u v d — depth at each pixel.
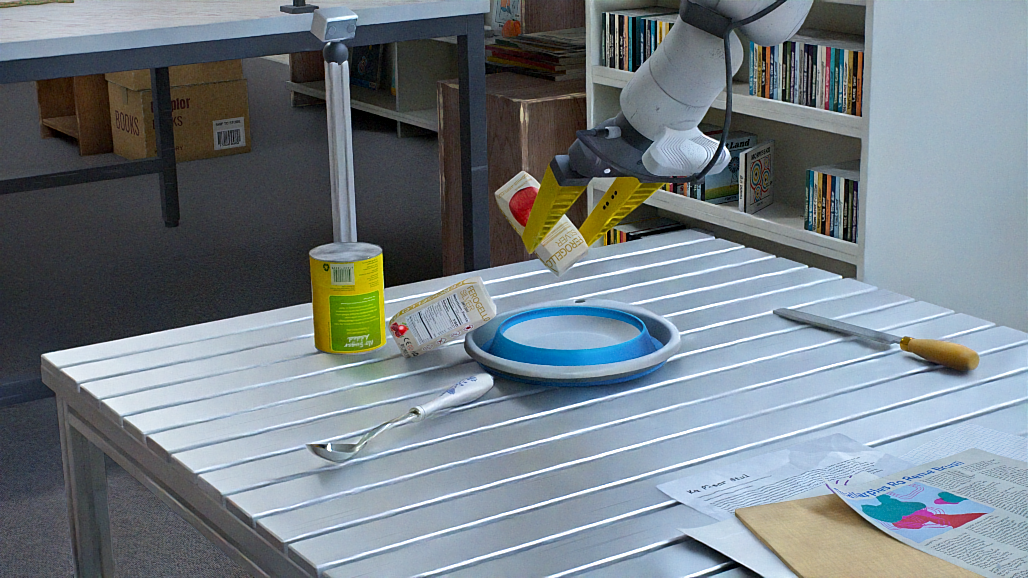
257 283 4.803
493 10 6.430
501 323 1.782
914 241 3.011
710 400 1.656
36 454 3.594
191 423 1.622
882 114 2.900
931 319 1.888
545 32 4.120
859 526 1.348
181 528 3.216
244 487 1.467
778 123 3.328
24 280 4.884
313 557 1.329
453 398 1.627
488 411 1.630
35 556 3.113
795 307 1.935
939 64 2.949
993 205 3.105
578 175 1.644
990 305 3.161
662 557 1.316
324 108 7.413
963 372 1.708
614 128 1.616
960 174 3.039
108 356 1.816
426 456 1.524
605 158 1.575
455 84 4.048
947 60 2.958
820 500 1.398
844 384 1.682
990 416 1.590
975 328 1.844
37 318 4.527
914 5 2.885
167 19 3.458
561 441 1.552
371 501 1.431
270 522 1.394
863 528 1.345
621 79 3.440
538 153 3.844
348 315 1.789
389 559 1.323
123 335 4.369
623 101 1.599
